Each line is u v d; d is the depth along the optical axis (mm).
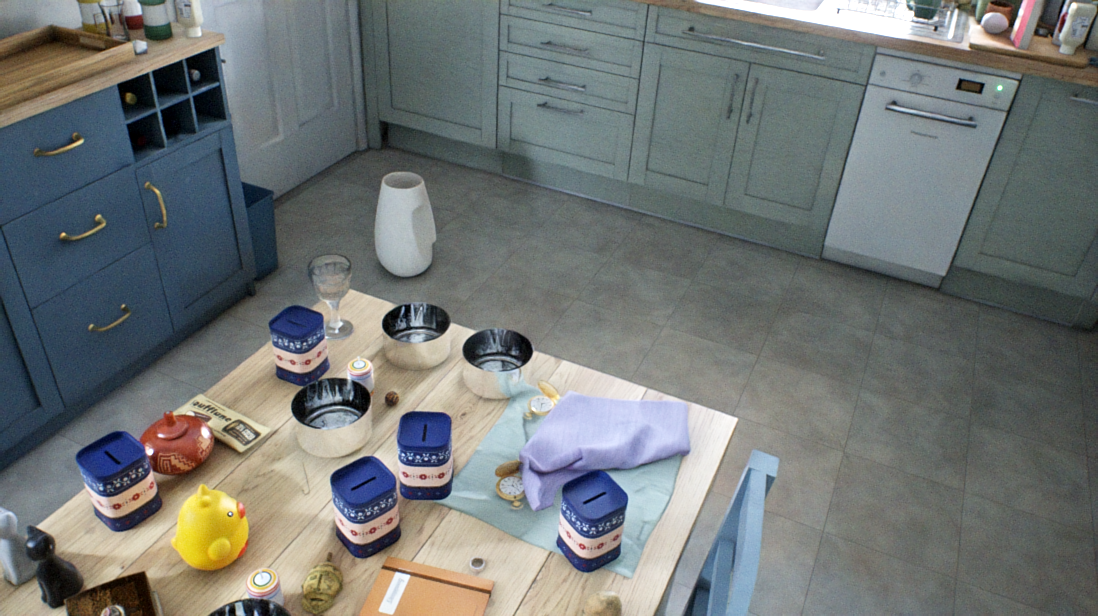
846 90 2901
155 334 2521
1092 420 2618
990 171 2833
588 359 2733
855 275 3247
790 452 2431
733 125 3138
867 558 2132
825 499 2289
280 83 3300
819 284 3179
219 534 1070
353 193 3566
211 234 2627
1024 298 3063
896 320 3011
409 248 2953
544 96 3414
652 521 1217
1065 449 2502
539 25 3266
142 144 2309
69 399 2297
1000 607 2029
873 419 2568
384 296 2960
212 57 2434
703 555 2113
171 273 2509
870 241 3121
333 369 1456
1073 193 2764
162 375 2555
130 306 2401
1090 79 2539
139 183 2305
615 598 1054
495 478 1269
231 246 2726
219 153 2558
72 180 2110
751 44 2910
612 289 3074
